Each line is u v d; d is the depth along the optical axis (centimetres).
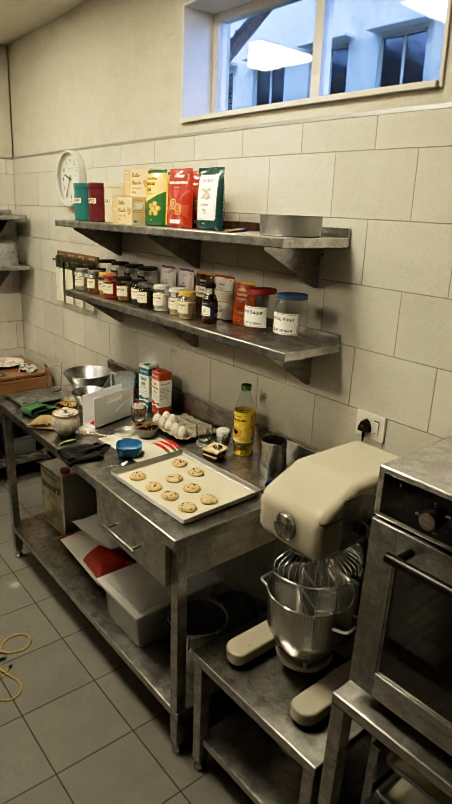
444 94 149.4
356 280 181.7
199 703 181.7
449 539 102.3
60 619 261.8
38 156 349.2
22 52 345.2
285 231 169.7
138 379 293.4
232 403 241.4
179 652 183.3
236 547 192.3
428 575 100.2
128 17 253.5
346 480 148.3
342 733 129.9
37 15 301.7
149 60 246.8
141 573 236.1
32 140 353.8
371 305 178.9
